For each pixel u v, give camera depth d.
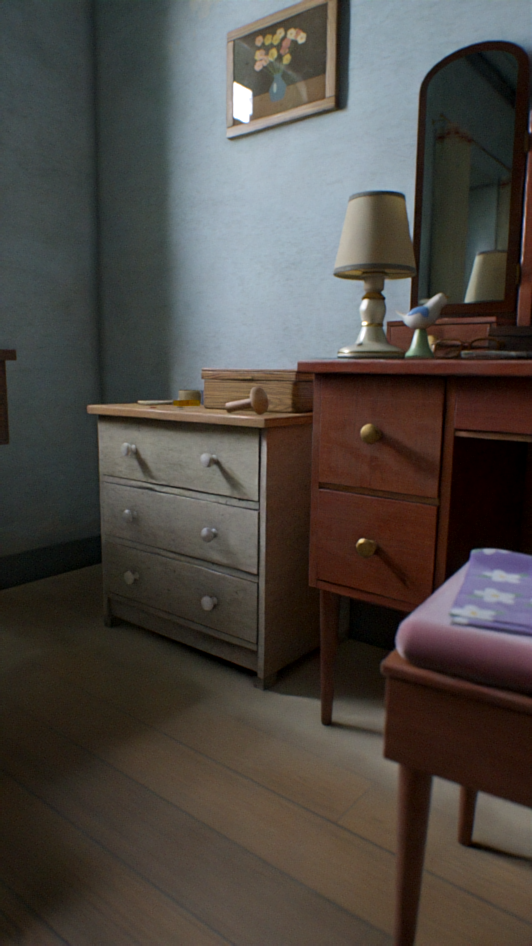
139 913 0.829
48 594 2.020
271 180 1.706
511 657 0.598
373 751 1.201
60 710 1.331
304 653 1.543
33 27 1.917
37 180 1.991
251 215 1.762
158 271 2.020
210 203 1.850
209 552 1.475
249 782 1.106
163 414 1.485
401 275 1.187
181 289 1.965
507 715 0.602
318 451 1.187
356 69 1.512
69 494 2.221
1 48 1.849
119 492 1.659
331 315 1.640
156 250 2.014
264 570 1.379
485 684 0.616
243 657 1.465
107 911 0.831
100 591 2.056
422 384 1.037
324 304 1.649
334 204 1.595
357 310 1.591
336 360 1.108
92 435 2.270
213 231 1.856
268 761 1.167
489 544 1.222
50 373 2.109
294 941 0.790
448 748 0.639
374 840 0.968
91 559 2.317
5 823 0.992
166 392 2.062
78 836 0.968
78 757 1.169
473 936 0.798
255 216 1.754
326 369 1.119
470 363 0.957
